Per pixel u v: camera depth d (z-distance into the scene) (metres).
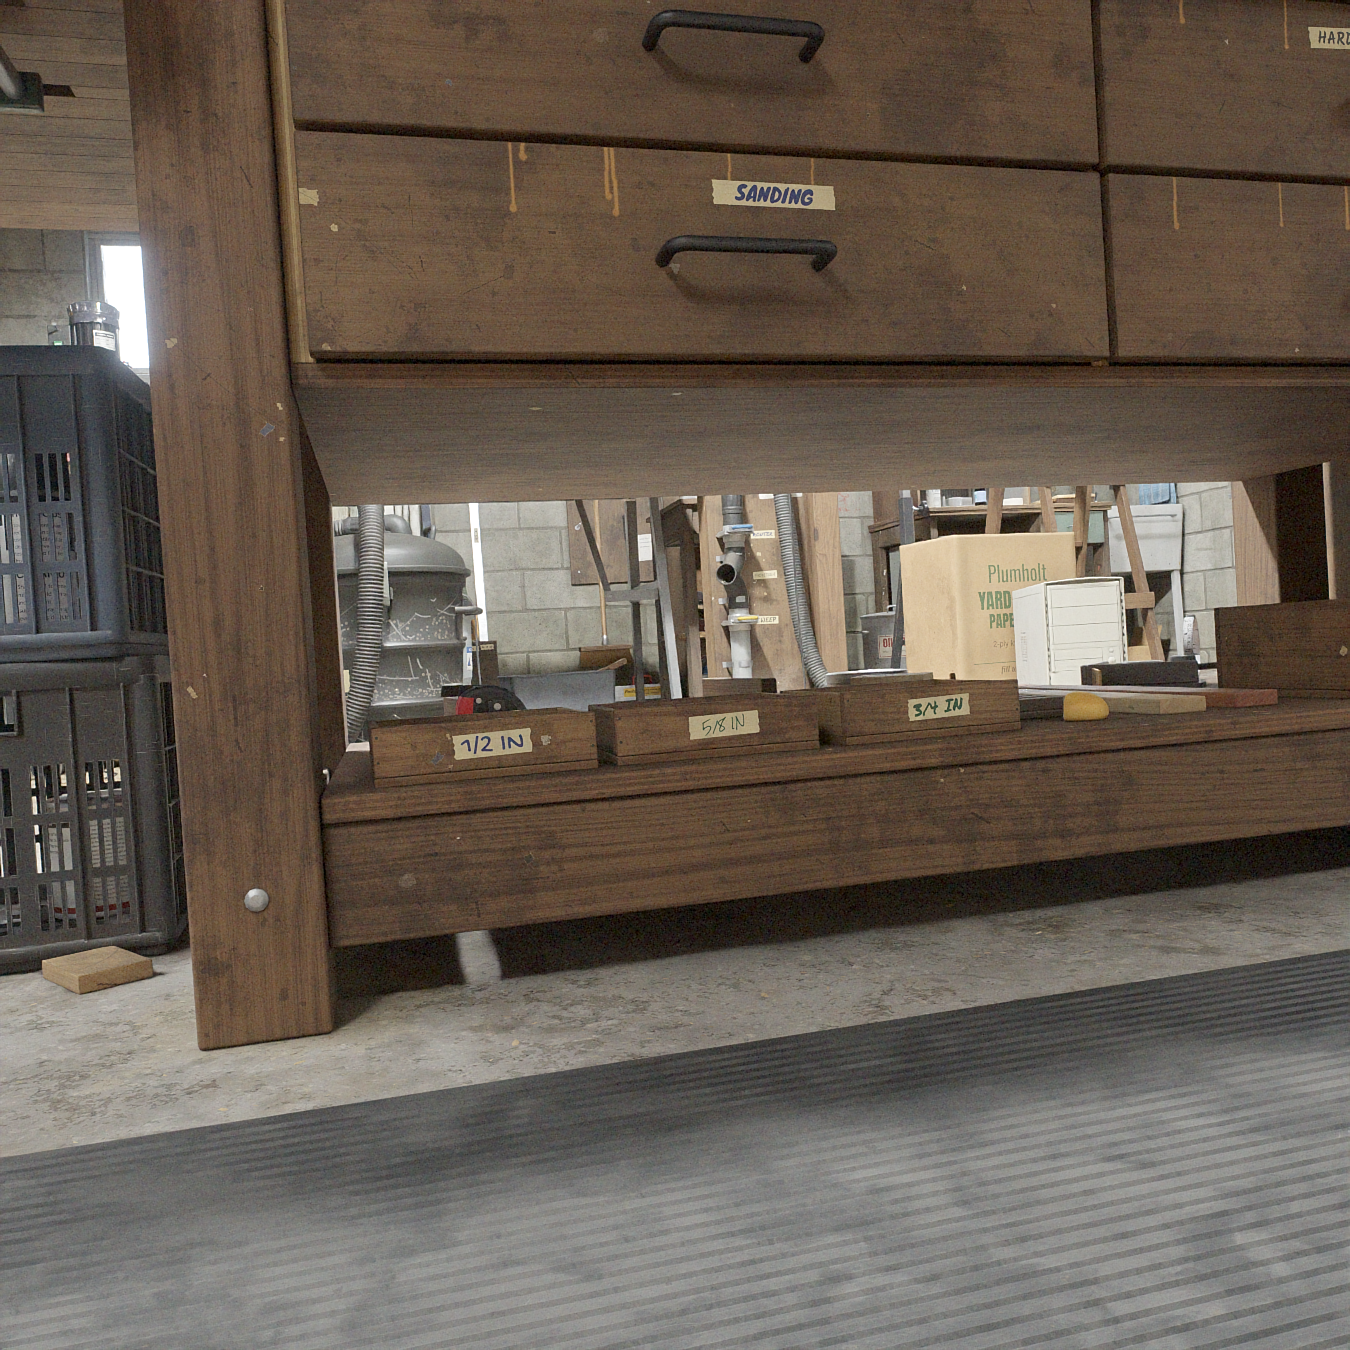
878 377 0.908
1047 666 2.651
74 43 0.975
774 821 0.887
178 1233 0.515
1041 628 2.690
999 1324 0.408
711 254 0.852
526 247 0.816
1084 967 0.836
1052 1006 0.745
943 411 1.023
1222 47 0.965
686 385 0.868
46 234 5.031
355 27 0.786
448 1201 0.526
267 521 0.777
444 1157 0.574
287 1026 0.782
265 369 0.777
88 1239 0.512
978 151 0.907
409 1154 0.580
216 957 0.770
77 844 1.024
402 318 0.795
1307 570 1.648
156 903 1.043
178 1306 0.452
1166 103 0.951
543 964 0.937
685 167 0.846
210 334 0.768
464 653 3.578
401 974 0.934
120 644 1.028
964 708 0.976
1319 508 1.653
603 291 0.831
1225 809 0.993
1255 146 0.974
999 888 1.110
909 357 0.898
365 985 0.908
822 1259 0.457
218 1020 0.771
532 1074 0.689
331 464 1.095
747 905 1.105
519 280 0.815
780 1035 0.731
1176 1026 0.694
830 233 0.876
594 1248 0.479
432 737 0.849
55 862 1.185
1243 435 1.265
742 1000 0.808
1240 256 0.971
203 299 0.767
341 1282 0.465
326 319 0.782
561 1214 0.511
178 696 0.764
